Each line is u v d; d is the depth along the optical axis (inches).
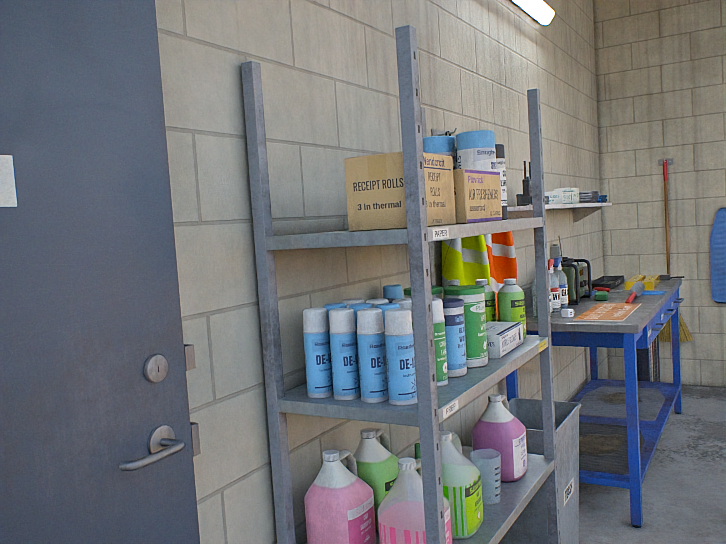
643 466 122.98
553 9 167.01
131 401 49.75
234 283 63.23
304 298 72.91
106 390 47.87
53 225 44.56
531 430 98.45
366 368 62.07
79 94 46.50
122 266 49.32
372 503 68.61
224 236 62.19
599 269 208.25
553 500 90.95
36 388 43.26
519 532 101.74
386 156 59.40
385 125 89.76
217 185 61.53
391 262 90.37
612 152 209.70
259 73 64.36
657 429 142.69
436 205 62.94
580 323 117.11
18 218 42.46
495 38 128.90
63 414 44.89
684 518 118.68
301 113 73.19
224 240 62.18
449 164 66.05
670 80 199.80
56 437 44.41
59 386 44.68
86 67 47.03
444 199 64.70
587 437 139.04
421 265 56.51
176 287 53.84
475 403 115.70
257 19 67.04
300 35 73.35
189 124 58.66
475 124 118.66
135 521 49.82
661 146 202.61
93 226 47.24
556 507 90.85
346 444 79.60
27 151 43.08
